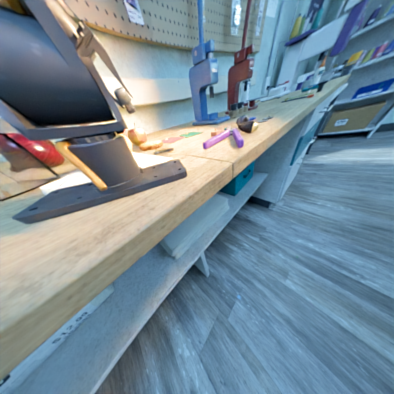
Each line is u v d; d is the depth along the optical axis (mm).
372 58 1851
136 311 456
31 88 121
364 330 633
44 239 131
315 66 2031
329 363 578
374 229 959
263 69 1337
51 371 414
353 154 1780
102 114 150
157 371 610
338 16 1835
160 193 166
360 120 2037
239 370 576
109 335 429
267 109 647
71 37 302
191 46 709
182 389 571
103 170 149
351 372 568
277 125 355
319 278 764
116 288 526
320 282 750
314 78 1010
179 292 799
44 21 116
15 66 115
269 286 756
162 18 595
